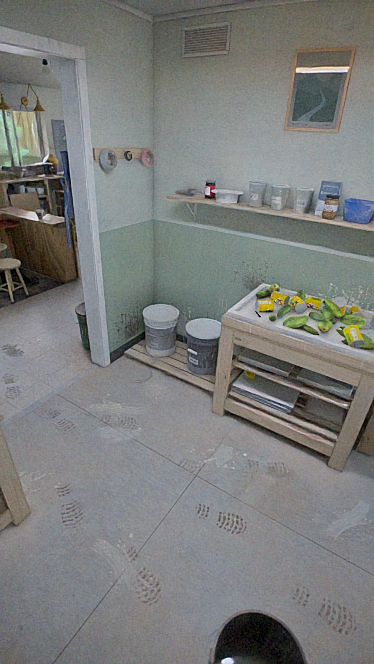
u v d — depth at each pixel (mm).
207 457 2124
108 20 1913
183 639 1329
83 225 2324
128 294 2870
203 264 2750
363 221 1847
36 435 2217
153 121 2474
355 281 2166
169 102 2349
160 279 3067
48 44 1669
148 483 1948
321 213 2012
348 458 2153
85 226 2317
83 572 1528
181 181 2553
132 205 2577
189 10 2020
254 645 1211
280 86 1946
